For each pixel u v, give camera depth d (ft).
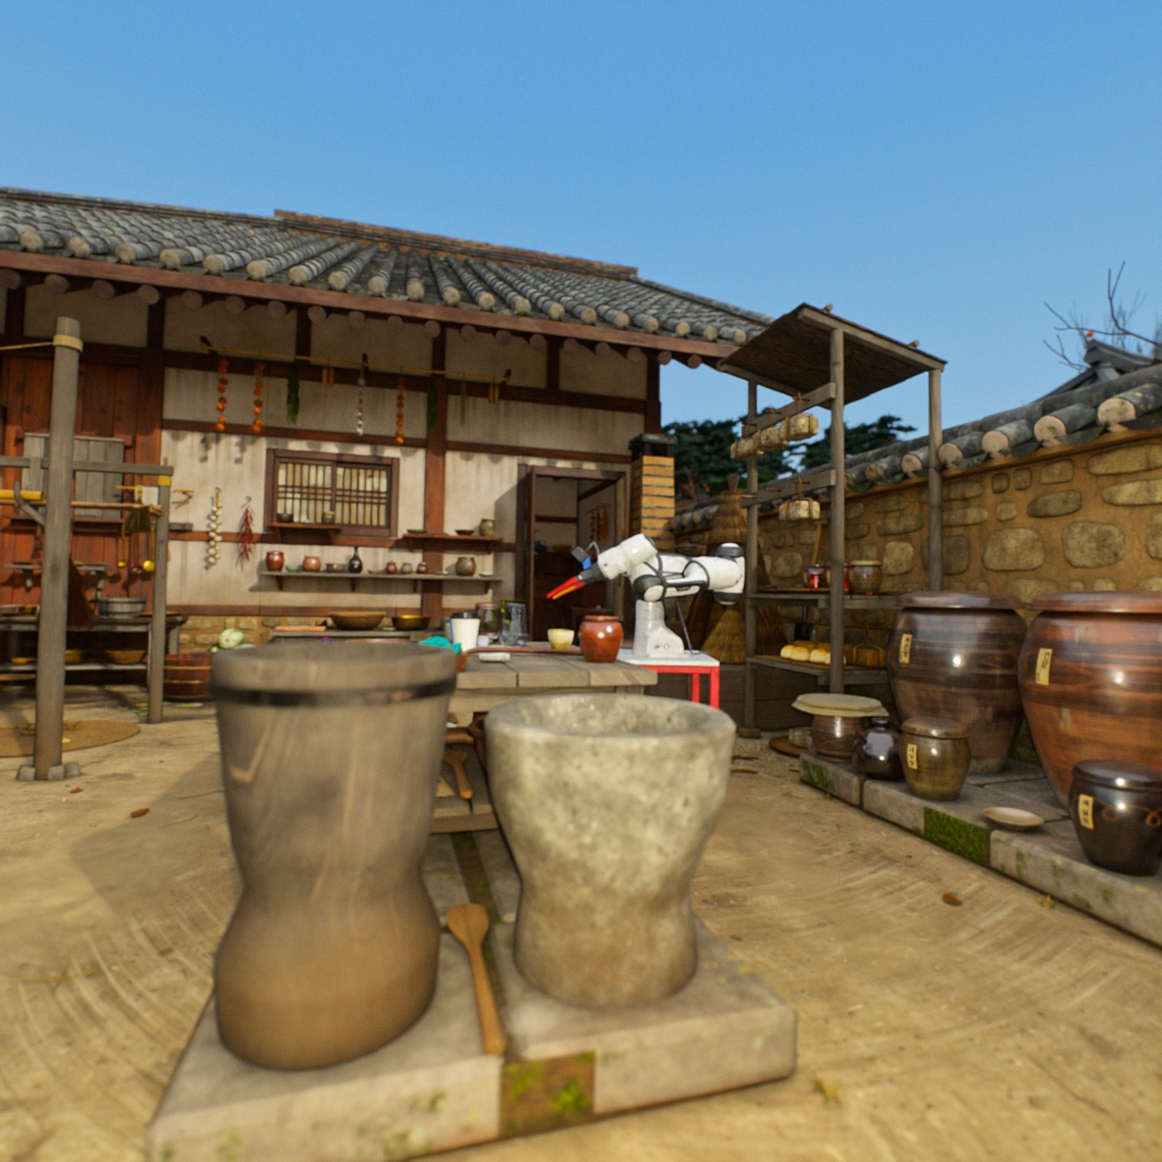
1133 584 7.451
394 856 3.032
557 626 27.636
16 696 14.204
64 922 4.675
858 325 9.523
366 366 18.258
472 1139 2.811
